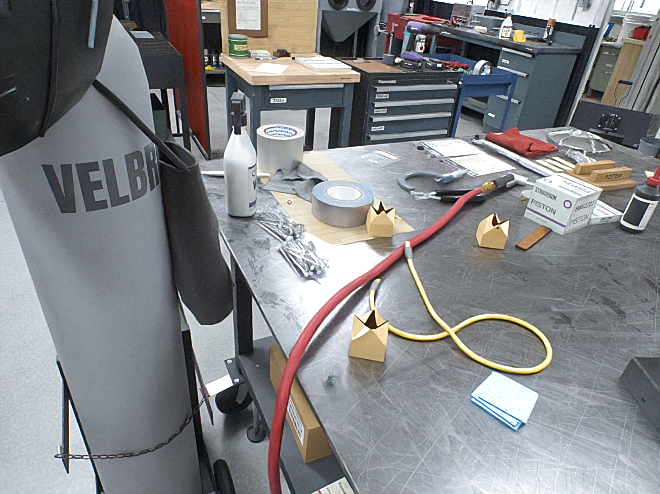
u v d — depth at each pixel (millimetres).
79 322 754
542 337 724
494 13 5010
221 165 1224
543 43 4261
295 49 2760
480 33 4570
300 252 864
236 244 898
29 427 1509
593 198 1036
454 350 693
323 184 1049
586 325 769
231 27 2534
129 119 643
